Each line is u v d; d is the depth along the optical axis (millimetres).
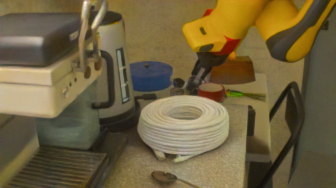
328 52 1736
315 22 747
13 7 1012
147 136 732
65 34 472
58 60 473
